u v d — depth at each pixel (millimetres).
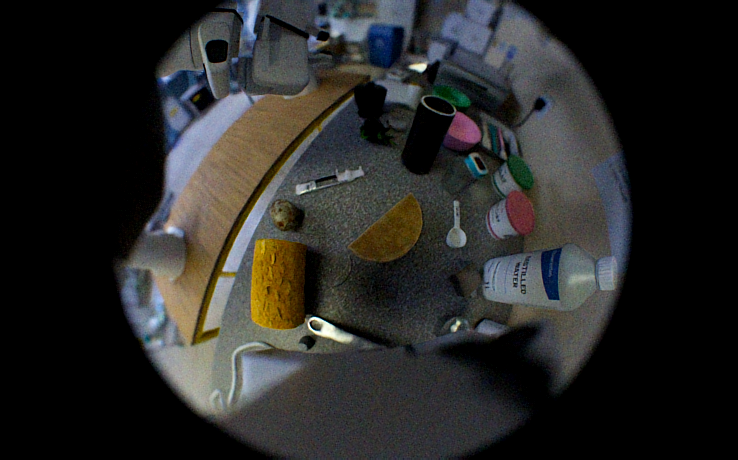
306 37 117
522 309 204
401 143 340
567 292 73
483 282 229
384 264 259
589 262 61
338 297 240
